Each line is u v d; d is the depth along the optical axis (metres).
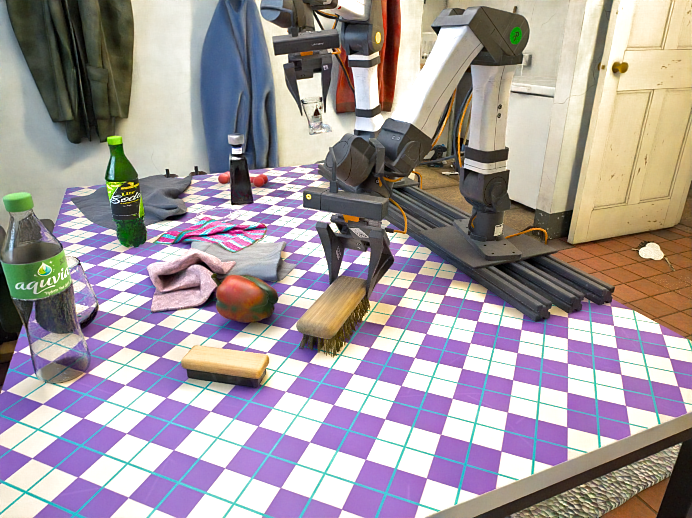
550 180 2.967
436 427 0.580
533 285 0.881
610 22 2.530
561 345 0.733
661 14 2.602
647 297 2.413
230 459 0.536
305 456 0.540
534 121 3.368
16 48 1.710
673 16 2.619
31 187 1.884
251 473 0.519
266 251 1.042
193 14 1.883
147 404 0.616
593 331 0.768
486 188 0.918
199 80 1.973
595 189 2.884
